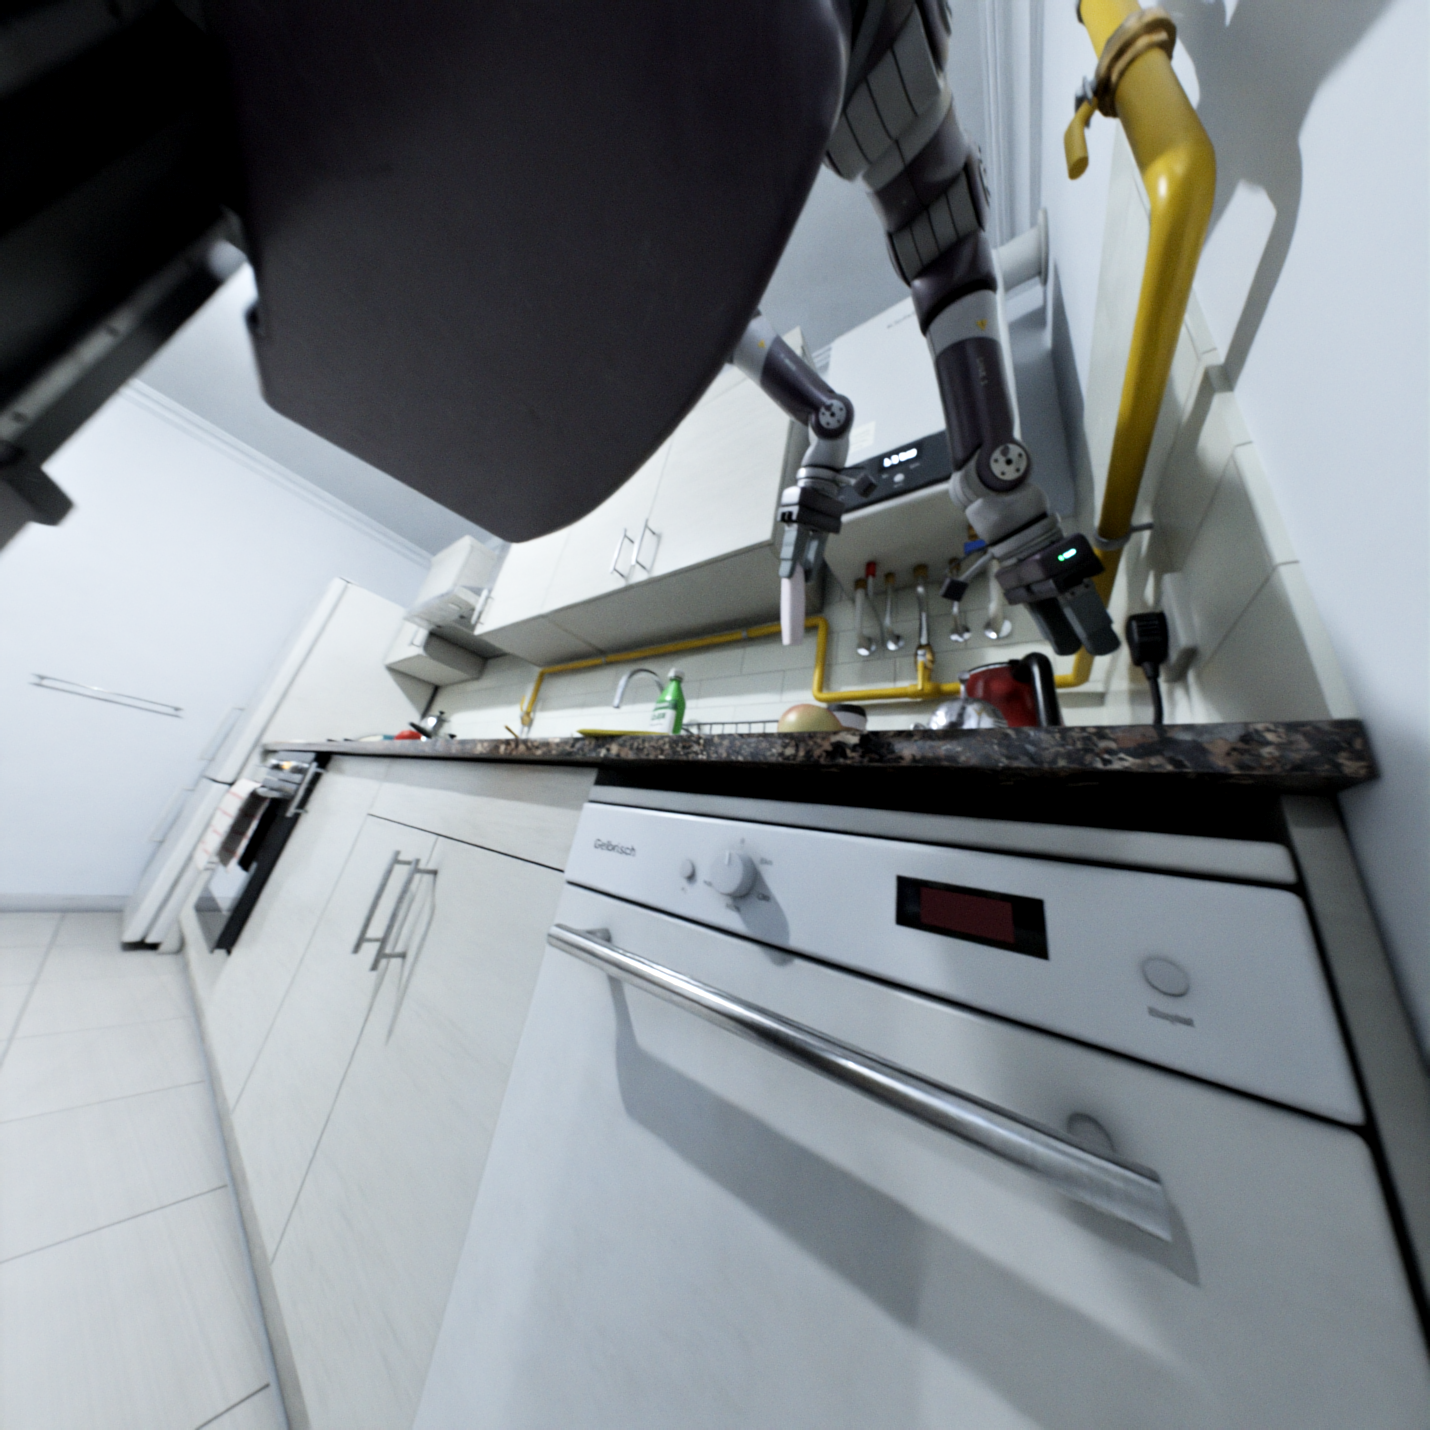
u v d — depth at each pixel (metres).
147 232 0.199
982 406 0.444
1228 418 0.292
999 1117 0.207
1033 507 0.443
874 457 0.896
